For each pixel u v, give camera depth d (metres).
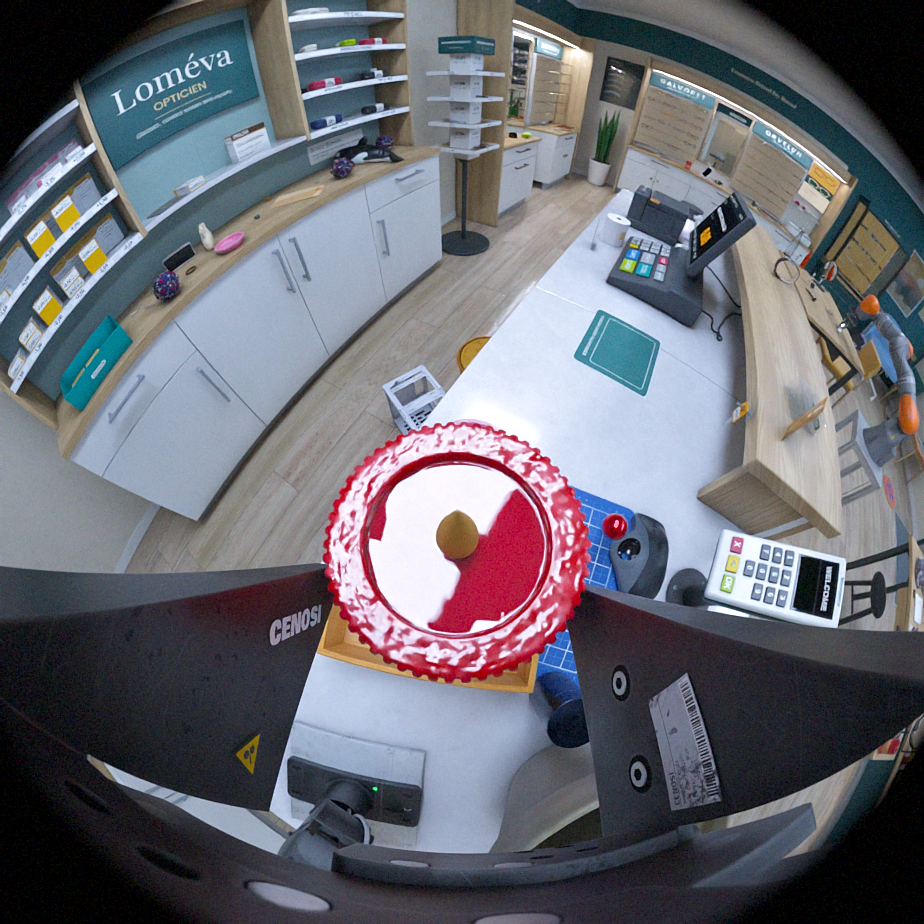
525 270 2.088
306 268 1.098
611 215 0.702
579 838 0.209
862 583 0.811
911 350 0.486
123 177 0.412
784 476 0.293
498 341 0.574
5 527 0.400
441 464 0.099
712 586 0.257
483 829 0.256
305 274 1.144
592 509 0.446
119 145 0.294
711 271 0.763
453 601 0.081
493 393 0.526
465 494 0.094
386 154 1.092
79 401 0.533
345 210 1.105
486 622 0.078
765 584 0.222
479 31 0.831
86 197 0.311
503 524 0.090
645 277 0.625
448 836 0.250
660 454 0.486
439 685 0.353
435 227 1.709
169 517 1.328
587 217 2.579
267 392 1.332
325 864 0.116
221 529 1.320
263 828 0.619
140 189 0.511
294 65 0.484
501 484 0.096
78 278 0.421
